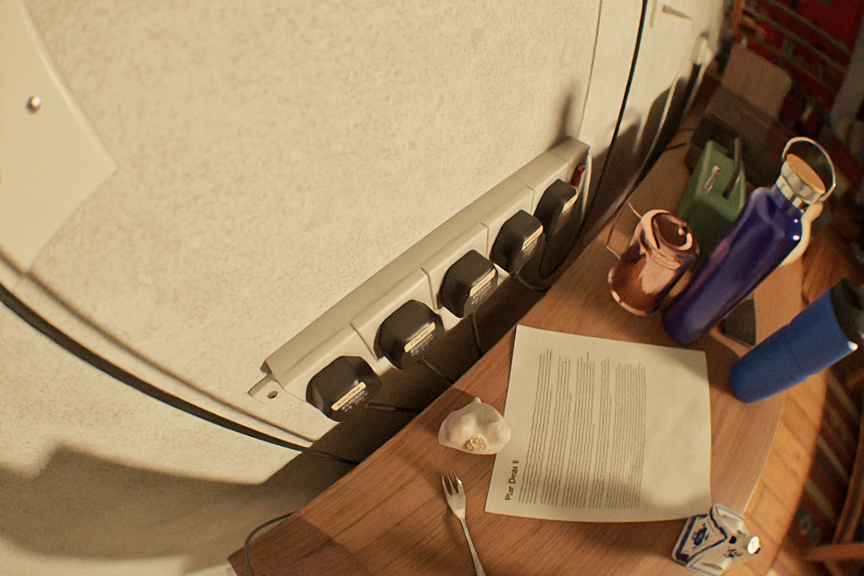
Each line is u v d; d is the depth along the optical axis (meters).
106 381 0.117
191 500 0.238
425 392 0.524
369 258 0.219
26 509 0.075
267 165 0.129
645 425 0.283
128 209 0.092
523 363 0.350
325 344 0.206
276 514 0.442
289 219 0.156
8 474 0.063
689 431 0.264
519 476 0.282
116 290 0.104
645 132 0.575
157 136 0.086
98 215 0.083
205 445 0.209
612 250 0.421
